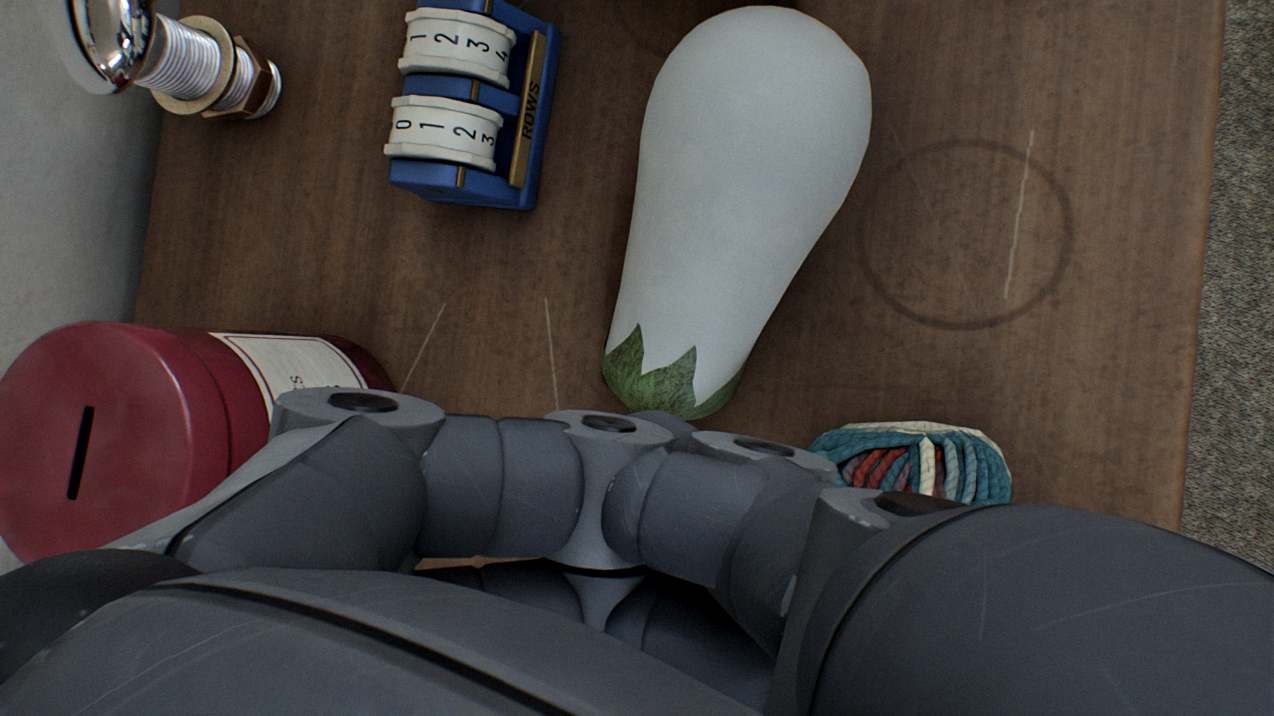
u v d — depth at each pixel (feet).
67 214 1.497
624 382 1.082
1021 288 1.098
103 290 1.568
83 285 1.534
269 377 1.141
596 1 1.316
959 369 1.113
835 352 1.163
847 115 0.981
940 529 0.190
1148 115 1.069
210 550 0.186
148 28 1.231
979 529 0.180
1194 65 1.058
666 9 1.279
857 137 1.006
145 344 1.029
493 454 0.323
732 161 0.973
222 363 1.093
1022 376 1.089
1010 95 1.121
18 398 1.084
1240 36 3.336
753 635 0.302
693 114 0.982
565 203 1.304
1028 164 1.108
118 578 0.166
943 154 1.141
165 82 1.316
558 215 1.306
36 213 1.450
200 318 1.500
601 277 1.276
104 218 1.558
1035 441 1.078
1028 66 1.117
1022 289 1.098
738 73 0.962
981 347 1.107
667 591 0.358
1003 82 1.125
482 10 1.197
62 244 1.494
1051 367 1.080
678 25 1.271
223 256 1.496
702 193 0.995
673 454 0.345
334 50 1.459
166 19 1.302
